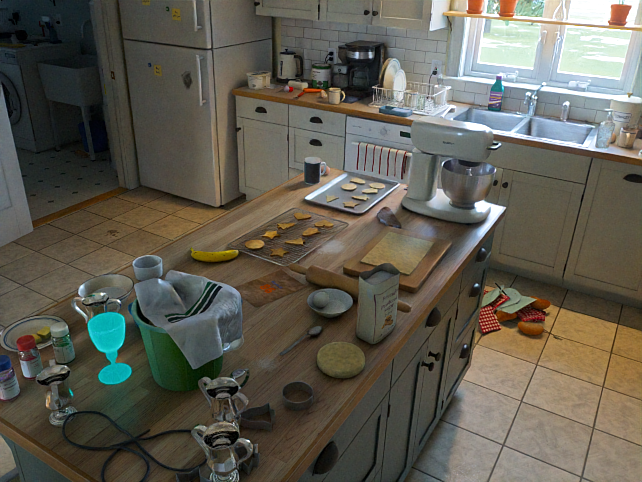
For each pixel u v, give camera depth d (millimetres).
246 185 4491
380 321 1472
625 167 3023
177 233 4097
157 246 3913
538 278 3601
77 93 5121
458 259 1927
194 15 3765
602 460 2333
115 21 4257
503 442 2410
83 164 5335
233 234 2056
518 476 2253
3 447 2321
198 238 2022
